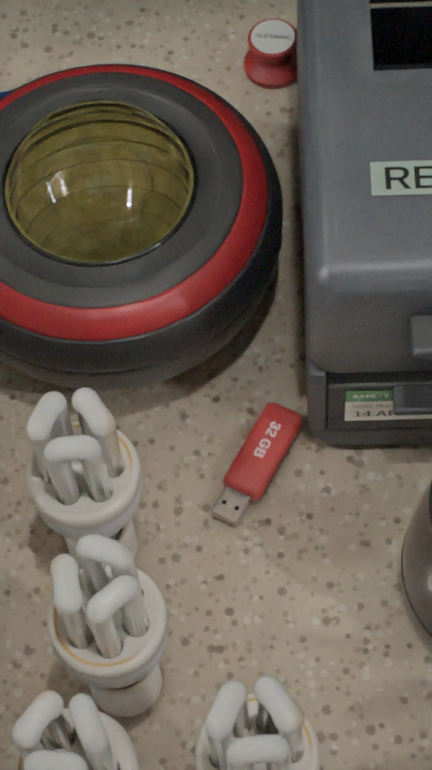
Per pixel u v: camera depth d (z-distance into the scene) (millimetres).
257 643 660
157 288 657
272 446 693
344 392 655
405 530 681
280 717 528
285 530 684
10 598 675
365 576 672
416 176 604
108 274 661
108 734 568
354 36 639
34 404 720
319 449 702
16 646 665
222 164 684
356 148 612
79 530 616
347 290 589
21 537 689
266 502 691
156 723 646
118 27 824
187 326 661
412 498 688
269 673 654
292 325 733
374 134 615
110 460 605
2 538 689
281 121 790
